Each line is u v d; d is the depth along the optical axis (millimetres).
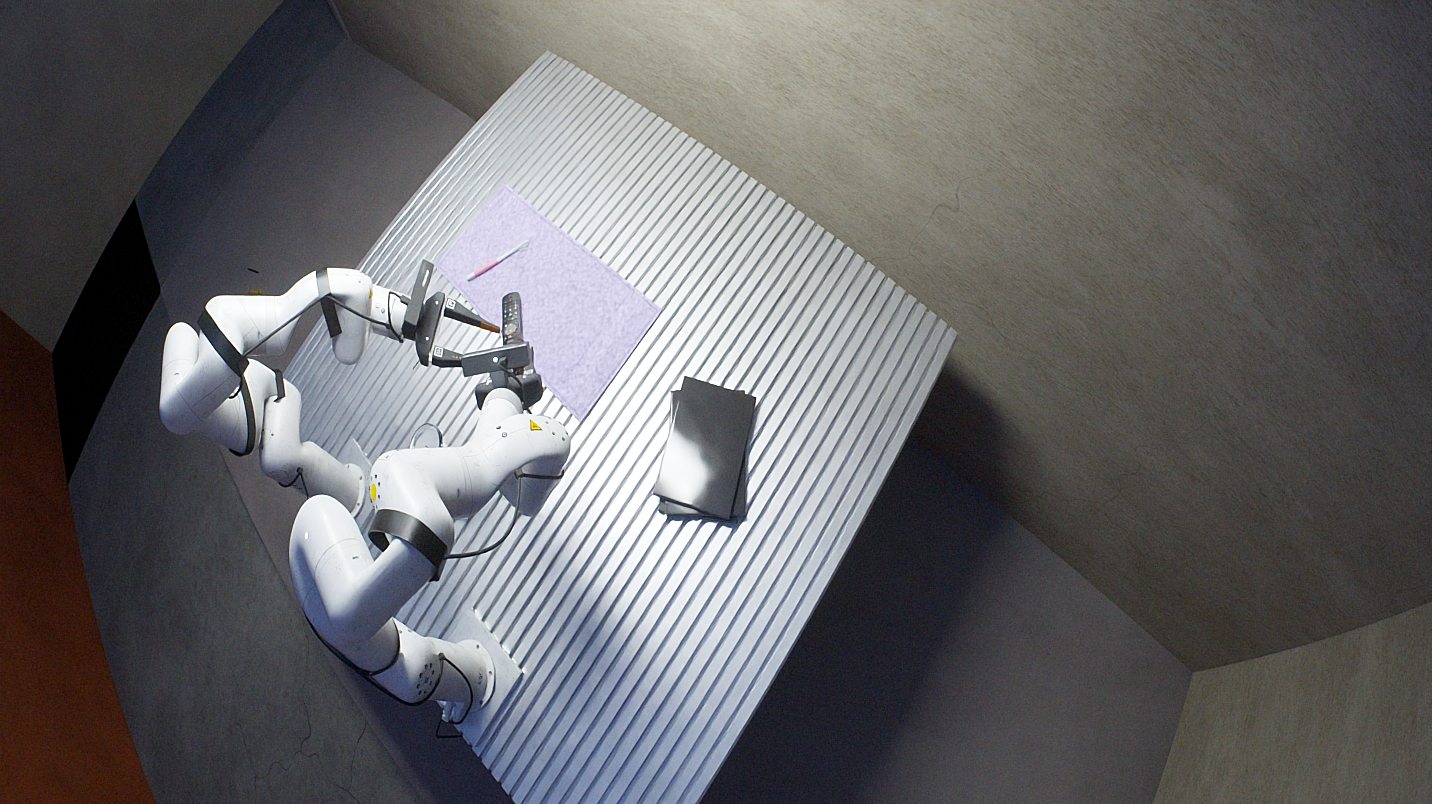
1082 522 1678
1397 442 650
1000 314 1361
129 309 2477
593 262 1409
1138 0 655
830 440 1254
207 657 1805
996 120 1005
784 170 1539
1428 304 484
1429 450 583
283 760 1694
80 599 1744
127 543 1960
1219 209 764
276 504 2019
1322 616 1055
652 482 1231
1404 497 680
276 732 1728
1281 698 1183
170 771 1612
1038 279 1199
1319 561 979
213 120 3009
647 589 1160
